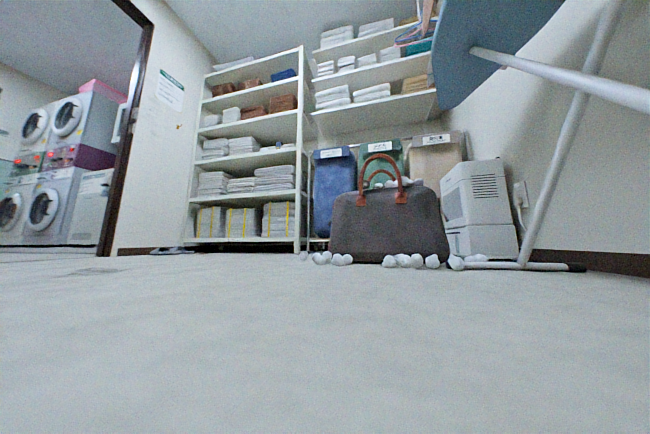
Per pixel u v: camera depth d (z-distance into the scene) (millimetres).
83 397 112
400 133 1765
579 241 586
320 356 149
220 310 252
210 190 1709
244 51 2077
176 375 130
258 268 645
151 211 1472
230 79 1961
